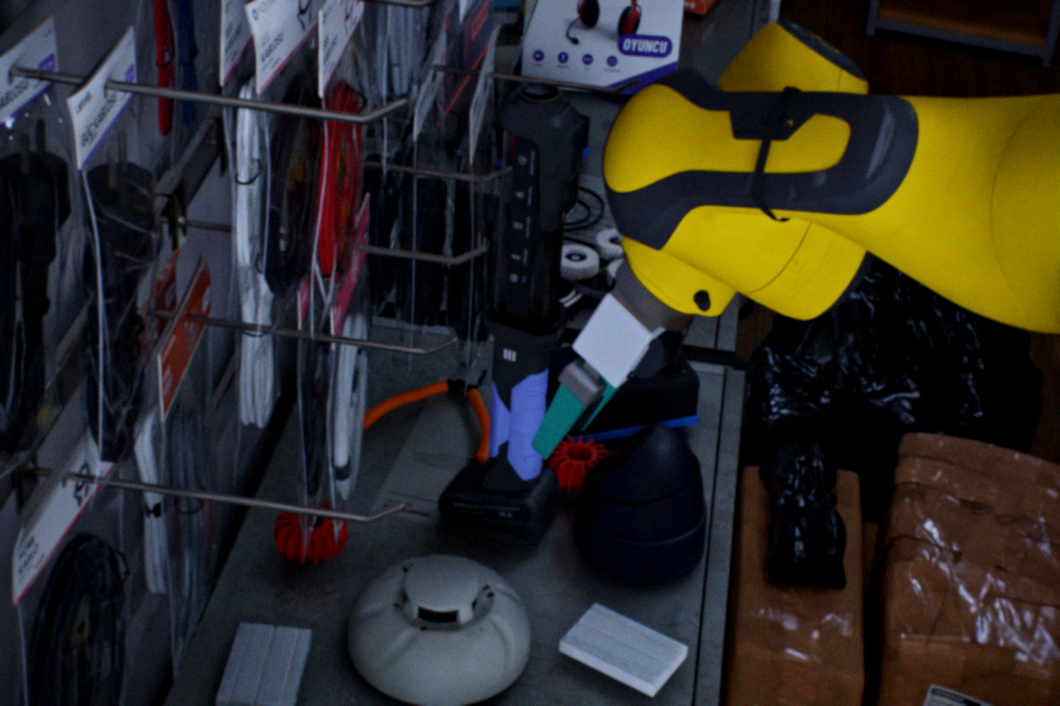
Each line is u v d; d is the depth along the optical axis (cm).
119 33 127.9
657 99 117.6
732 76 128.0
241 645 146.4
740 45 251.3
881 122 103.1
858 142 103.6
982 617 258.9
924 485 281.4
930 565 265.7
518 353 153.6
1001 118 100.6
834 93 106.7
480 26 186.8
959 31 517.5
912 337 335.7
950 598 261.2
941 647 255.9
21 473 111.6
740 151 110.6
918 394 316.8
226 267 161.8
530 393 155.0
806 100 108.1
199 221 137.8
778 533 271.4
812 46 125.1
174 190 135.9
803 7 538.2
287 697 142.1
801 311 123.0
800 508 273.3
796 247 119.3
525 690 147.5
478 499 160.0
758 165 108.5
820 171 105.1
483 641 144.3
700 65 245.3
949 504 278.1
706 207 114.3
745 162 110.1
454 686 142.9
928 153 101.9
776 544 270.6
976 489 282.2
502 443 157.9
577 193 149.1
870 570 306.5
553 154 144.8
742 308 248.1
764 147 108.4
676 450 156.5
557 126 143.8
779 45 125.7
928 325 339.8
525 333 151.7
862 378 319.5
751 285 121.3
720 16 258.7
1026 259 96.9
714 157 112.3
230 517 173.3
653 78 233.0
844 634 263.2
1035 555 270.0
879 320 332.6
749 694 260.6
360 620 146.5
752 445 306.1
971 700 256.7
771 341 370.4
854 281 121.8
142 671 150.9
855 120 104.4
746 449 307.1
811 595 269.2
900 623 259.1
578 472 165.4
